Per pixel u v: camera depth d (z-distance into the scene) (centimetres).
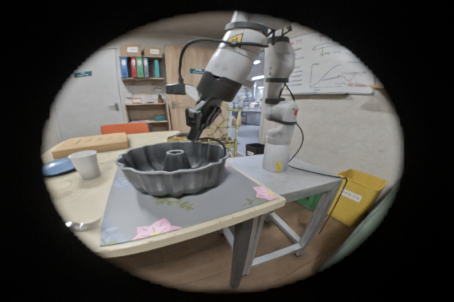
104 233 21.8
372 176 95.9
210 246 86.9
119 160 32.8
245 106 407.2
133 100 203.2
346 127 110.2
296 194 48.0
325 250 79.1
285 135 53.5
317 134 133.7
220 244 88.5
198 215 27.5
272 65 44.2
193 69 218.8
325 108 121.6
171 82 215.0
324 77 113.6
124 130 132.7
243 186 37.7
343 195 97.9
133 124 134.2
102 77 187.8
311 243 86.0
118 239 20.9
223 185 38.2
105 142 69.4
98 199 31.3
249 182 39.7
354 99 99.9
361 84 91.1
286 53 41.0
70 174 42.9
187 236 24.1
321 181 52.3
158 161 47.2
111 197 32.1
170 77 211.5
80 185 36.8
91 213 26.5
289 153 59.7
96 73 181.9
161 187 28.9
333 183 52.9
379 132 90.3
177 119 240.5
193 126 29.7
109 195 32.8
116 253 19.4
